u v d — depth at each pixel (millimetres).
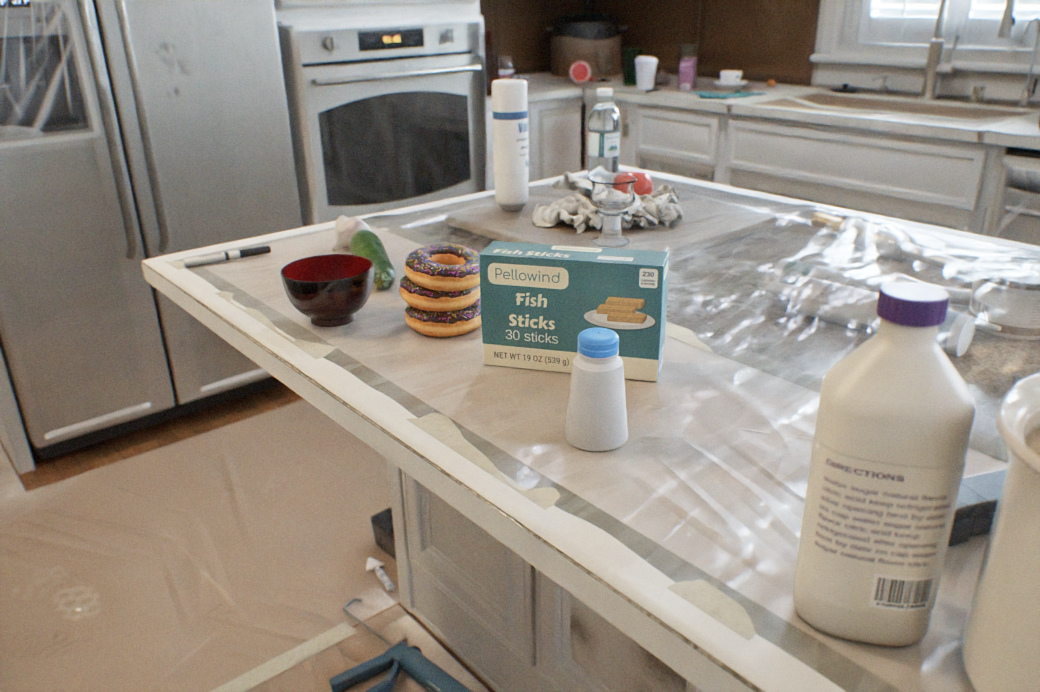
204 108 2451
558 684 1505
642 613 595
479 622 1697
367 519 2270
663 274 883
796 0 3361
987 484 671
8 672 1784
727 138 3073
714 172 3159
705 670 559
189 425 2784
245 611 1944
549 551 667
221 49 2433
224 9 2406
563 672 1465
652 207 1444
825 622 560
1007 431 453
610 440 793
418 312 1060
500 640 1649
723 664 550
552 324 937
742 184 3090
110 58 2258
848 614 551
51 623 1920
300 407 2882
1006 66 2814
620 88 3474
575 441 801
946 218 2554
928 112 2852
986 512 652
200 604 1969
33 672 1783
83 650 1839
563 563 656
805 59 3402
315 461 2553
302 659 1799
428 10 2935
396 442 827
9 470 2539
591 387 776
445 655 1806
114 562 2120
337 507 2325
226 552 2149
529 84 3675
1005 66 2817
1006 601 474
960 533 651
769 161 2939
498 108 1486
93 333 2439
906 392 493
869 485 514
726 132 3069
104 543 2194
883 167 2630
